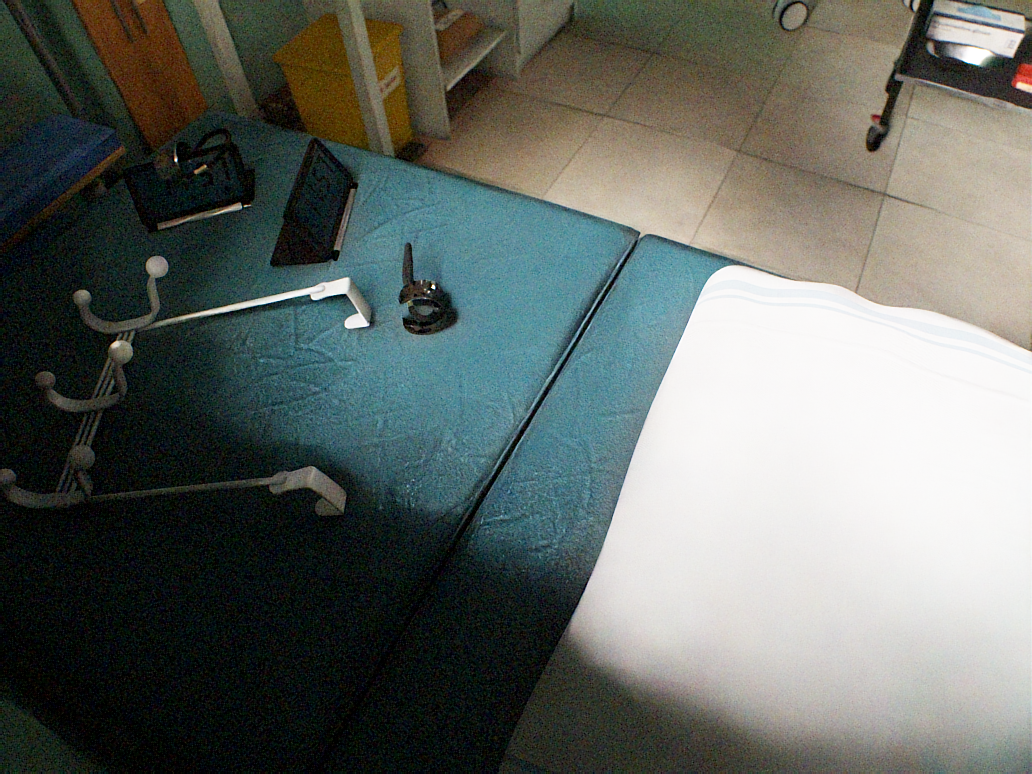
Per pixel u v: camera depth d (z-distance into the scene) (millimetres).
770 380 478
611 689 375
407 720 457
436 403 602
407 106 1863
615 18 2339
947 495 418
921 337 497
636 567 419
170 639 494
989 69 1597
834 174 1810
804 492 431
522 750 381
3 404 630
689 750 348
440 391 608
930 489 422
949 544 404
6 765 348
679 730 355
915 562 404
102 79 1462
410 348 639
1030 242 1638
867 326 497
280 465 576
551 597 500
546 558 517
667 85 2081
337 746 459
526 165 1885
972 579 392
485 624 491
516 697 462
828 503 429
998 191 1750
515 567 514
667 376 526
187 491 531
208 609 506
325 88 1664
